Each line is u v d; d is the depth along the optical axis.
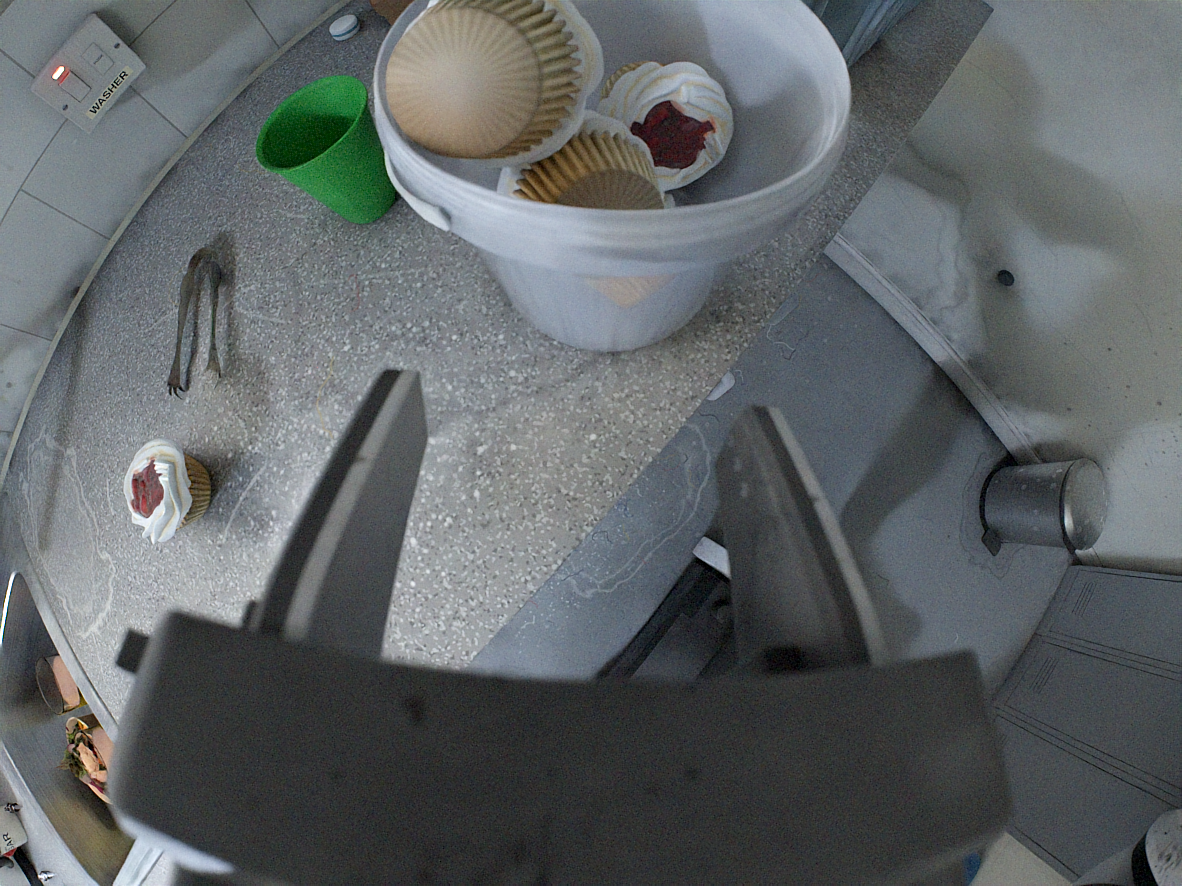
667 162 0.230
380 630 0.076
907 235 0.940
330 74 0.358
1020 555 1.115
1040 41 0.322
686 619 0.982
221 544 0.314
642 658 0.984
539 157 0.172
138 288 0.346
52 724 0.432
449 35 0.106
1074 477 0.782
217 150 0.357
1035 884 0.581
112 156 0.288
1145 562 0.770
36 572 0.325
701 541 1.082
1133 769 0.424
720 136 0.220
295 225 0.338
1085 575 0.981
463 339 0.319
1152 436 0.590
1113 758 0.504
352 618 0.062
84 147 0.251
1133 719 0.515
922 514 1.155
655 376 0.310
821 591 0.060
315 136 0.273
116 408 0.334
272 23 0.329
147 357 0.336
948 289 0.956
